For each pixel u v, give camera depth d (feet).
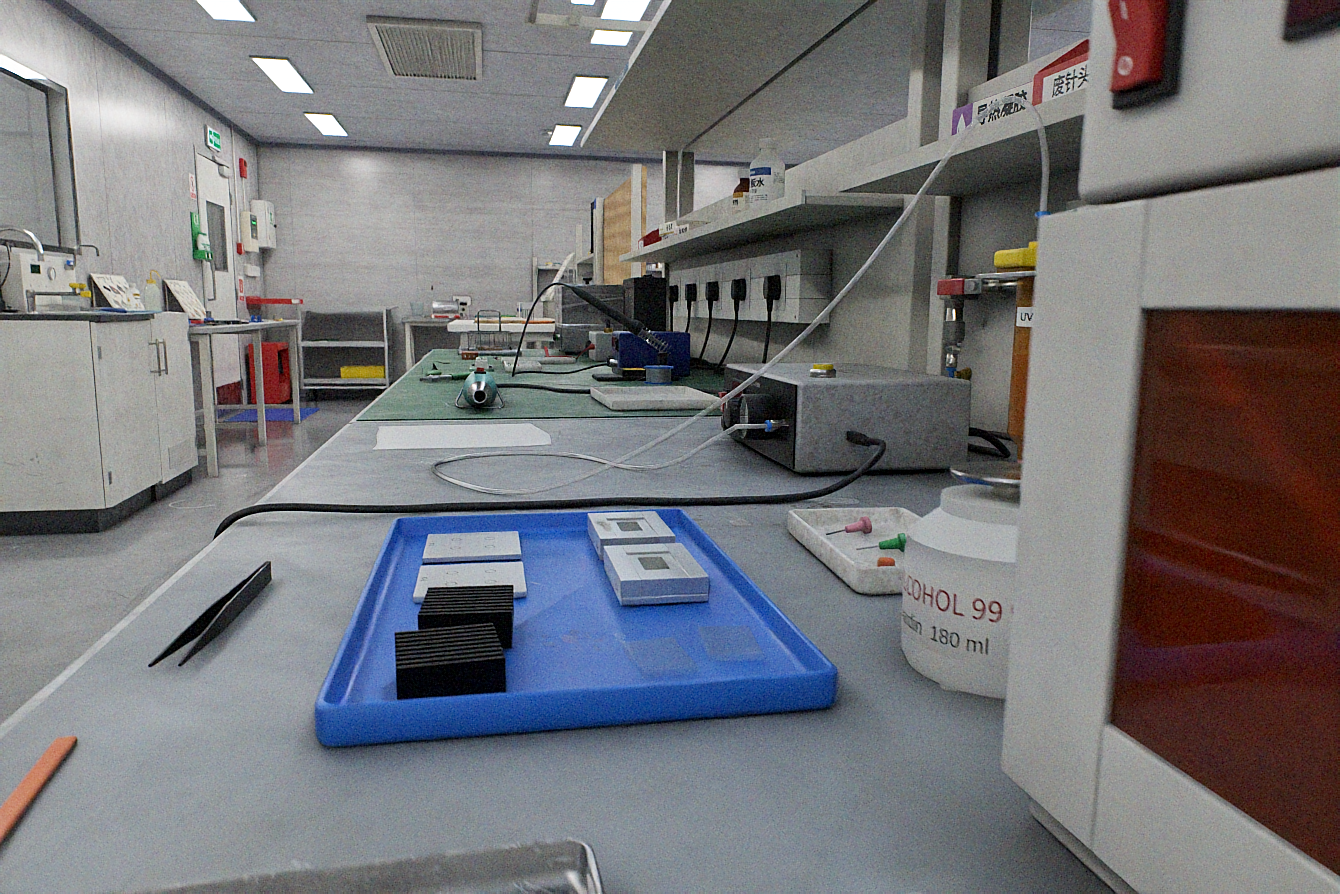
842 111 7.262
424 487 2.262
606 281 17.412
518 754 0.923
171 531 12.489
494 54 18.610
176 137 21.511
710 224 5.515
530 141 28.466
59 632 8.649
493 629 1.102
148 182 19.646
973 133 2.548
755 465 2.625
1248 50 0.568
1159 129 0.644
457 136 27.746
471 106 23.521
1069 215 0.692
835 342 4.963
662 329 6.423
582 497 2.163
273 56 18.935
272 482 15.959
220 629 1.247
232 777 0.873
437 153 30.170
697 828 0.796
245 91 22.107
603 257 17.728
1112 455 0.650
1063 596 0.709
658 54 5.673
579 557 1.611
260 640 1.227
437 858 0.685
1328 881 0.488
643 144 8.835
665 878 0.726
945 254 3.661
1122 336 0.637
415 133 27.328
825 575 1.552
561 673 1.103
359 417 3.635
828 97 6.784
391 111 24.234
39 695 1.065
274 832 0.783
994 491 1.133
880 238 4.374
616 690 0.975
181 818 0.803
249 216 27.045
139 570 10.666
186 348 15.605
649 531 1.625
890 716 1.018
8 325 11.786
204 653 1.180
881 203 4.007
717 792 0.855
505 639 1.168
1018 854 0.762
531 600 1.374
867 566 1.573
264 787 0.855
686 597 1.358
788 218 4.579
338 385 30.683
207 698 1.046
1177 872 0.596
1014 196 3.265
